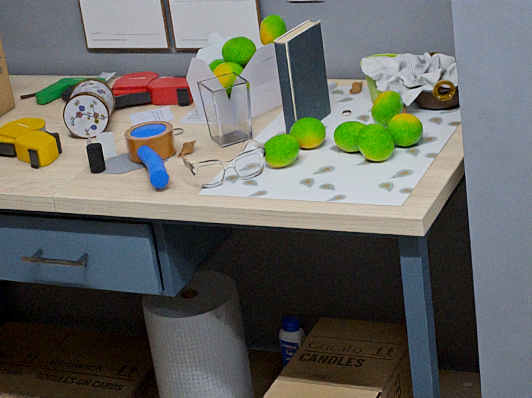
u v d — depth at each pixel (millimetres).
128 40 3129
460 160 2469
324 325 3043
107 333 3441
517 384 2480
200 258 2722
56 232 2657
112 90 2992
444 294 3086
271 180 2500
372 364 2863
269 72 2798
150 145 2644
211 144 2711
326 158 2559
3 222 2704
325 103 2746
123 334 3425
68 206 2577
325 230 2403
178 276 2638
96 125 2826
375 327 3003
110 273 2643
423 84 2680
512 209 2336
